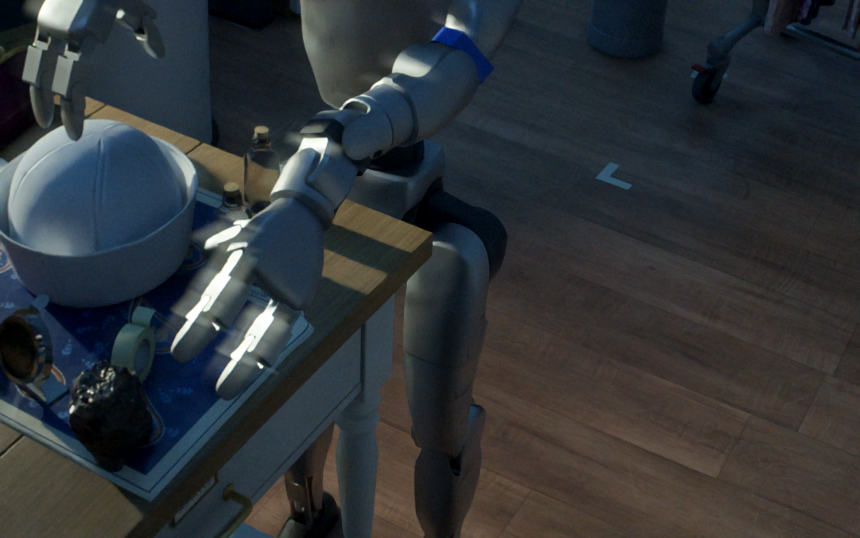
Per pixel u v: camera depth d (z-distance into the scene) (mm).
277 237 1042
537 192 2844
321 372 1305
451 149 2937
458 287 1490
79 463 1039
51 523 983
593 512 2123
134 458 1054
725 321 2572
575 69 3316
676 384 2403
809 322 2606
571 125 3090
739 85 3370
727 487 2209
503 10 1236
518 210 2779
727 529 2131
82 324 1176
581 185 2889
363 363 1392
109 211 1156
